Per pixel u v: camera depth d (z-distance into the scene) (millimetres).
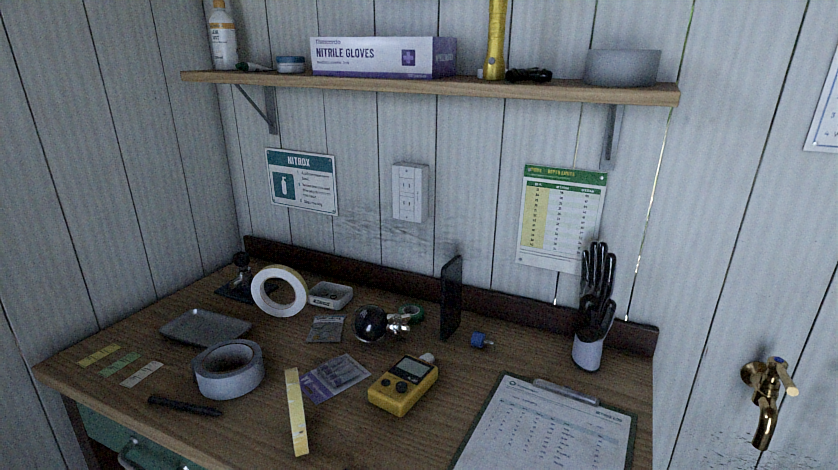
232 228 1265
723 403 865
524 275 953
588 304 804
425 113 922
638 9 709
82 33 851
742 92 688
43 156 829
